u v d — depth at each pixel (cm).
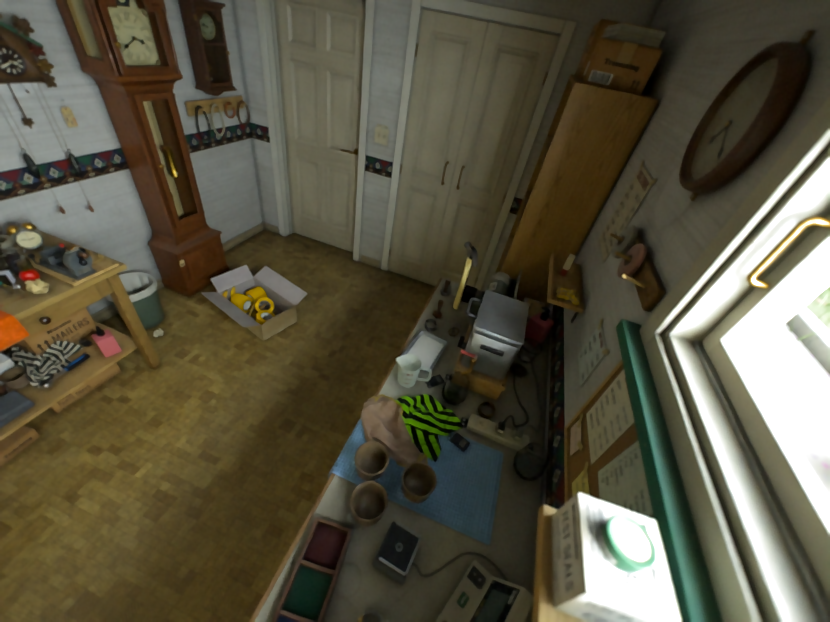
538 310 159.1
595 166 137.7
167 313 247.4
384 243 316.9
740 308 58.8
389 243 315.0
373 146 269.4
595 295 116.4
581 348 111.7
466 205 271.8
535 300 165.9
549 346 152.3
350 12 232.2
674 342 65.5
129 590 133.9
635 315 83.1
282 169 313.9
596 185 141.4
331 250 348.4
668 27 144.3
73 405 185.7
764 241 53.5
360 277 320.3
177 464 171.5
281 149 303.6
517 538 90.5
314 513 87.3
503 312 117.8
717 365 59.4
